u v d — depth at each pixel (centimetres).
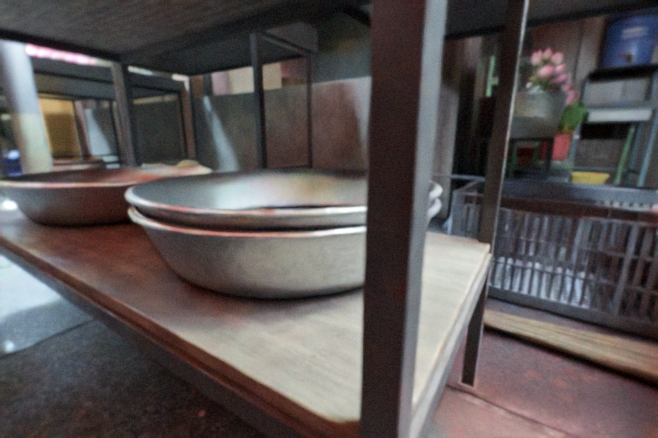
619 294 70.7
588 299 84.6
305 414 19.1
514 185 108.3
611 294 87.6
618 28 269.7
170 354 26.3
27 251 45.6
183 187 48.0
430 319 28.3
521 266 80.9
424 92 11.3
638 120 268.3
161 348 27.0
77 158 408.6
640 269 68.1
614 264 70.5
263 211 24.3
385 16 11.3
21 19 68.2
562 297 85.6
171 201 44.7
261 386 21.0
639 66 271.0
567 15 123.9
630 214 67.5
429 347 24.4
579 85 315.3
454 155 172.6
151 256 43.3
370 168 12.9
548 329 66.4
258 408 20.8
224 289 29.8
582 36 306.5
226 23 69.1
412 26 10.9
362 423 16.0
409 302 13.4
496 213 47.6
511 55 42.6
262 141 83.0
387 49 11.5
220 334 25.9
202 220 26.0
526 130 173.6
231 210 24.5
